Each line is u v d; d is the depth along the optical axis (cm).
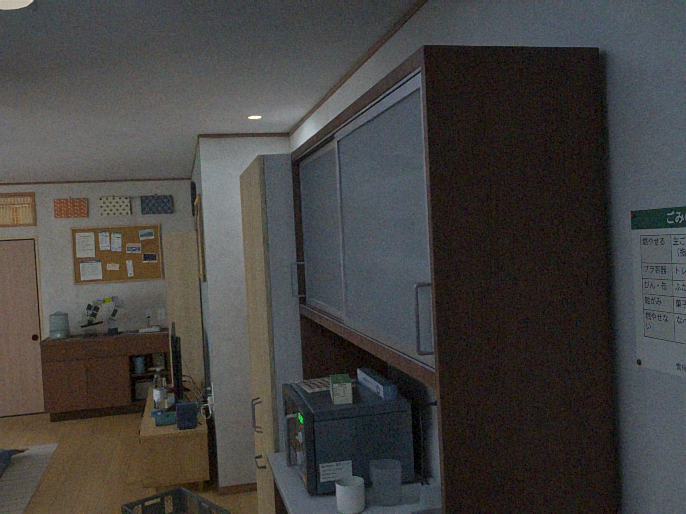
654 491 116.7
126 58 257.9
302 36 241.3
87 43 236.7
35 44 234.9
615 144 121.5
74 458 550.7
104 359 675.4
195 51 253.2
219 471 452.9
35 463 542.0
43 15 206.5
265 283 249.4
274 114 388.9
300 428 210.8
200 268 554.9
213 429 503.7
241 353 454.9
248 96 336.8
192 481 455.8
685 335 107.1
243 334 455.0
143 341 683.8
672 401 111.1
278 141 458.1
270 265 249.5
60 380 666.2
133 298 723.8
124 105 343.2
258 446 310.4
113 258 717.2
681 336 108.0
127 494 464.4
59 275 706.2
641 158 115.0
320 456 205.0
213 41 241.8
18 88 296.6
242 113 380.8
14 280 697.8
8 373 698.1
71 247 706.7
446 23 191.6
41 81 286.4
